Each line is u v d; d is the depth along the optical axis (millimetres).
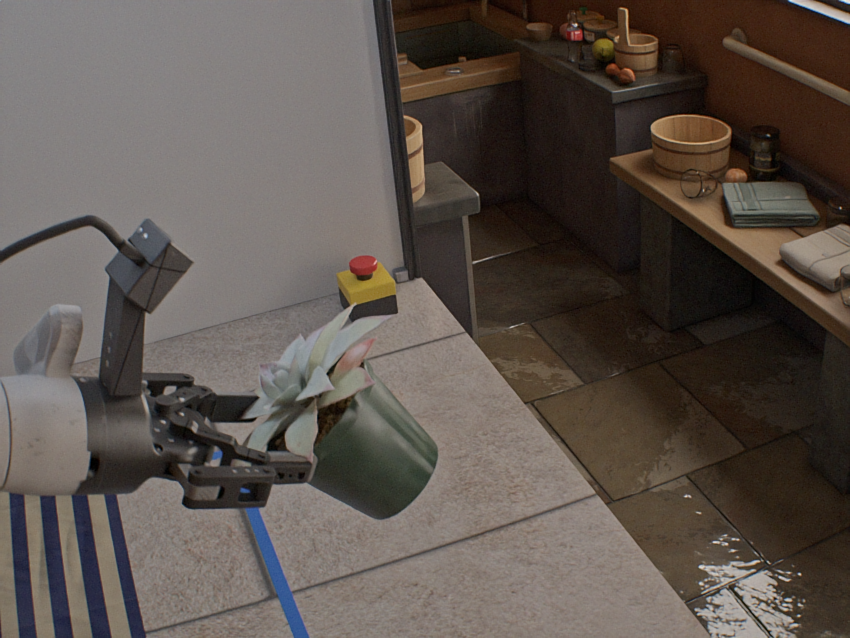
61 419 584
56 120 1305
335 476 713
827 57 2464
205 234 1461
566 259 3407
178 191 1416
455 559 1069
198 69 1344
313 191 1489
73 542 1136
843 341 2091
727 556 2175
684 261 2859
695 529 2263
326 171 1481
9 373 1448
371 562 1077
